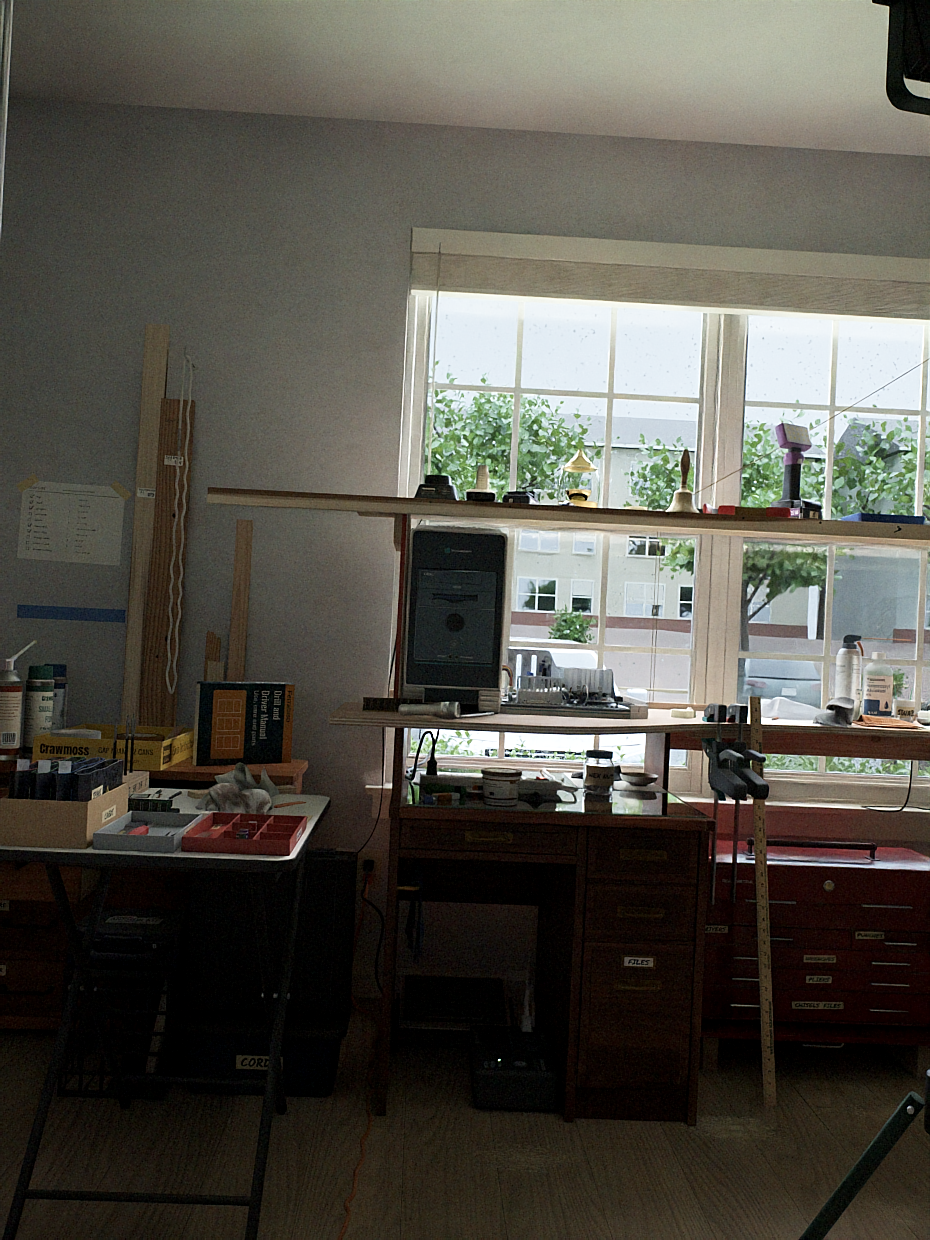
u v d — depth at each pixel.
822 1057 2.691
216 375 2.986
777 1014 2.592
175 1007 2.330
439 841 2.250
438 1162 2.058
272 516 2.987
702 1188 2.008
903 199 3.058
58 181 2.977
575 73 2.709
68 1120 2.157
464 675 2.463
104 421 2.974
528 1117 2.271
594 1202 1.938
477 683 2.464
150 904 2.542
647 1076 2.259
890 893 2.568
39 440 2.968
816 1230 1.204
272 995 1.928
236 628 2.948
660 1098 2.283
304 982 2.363
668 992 2.263
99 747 2.516
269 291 2.994
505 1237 1.811
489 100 2.866
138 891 2.541
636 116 2.914
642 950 2.265
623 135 3.026
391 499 2.573
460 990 2.750
